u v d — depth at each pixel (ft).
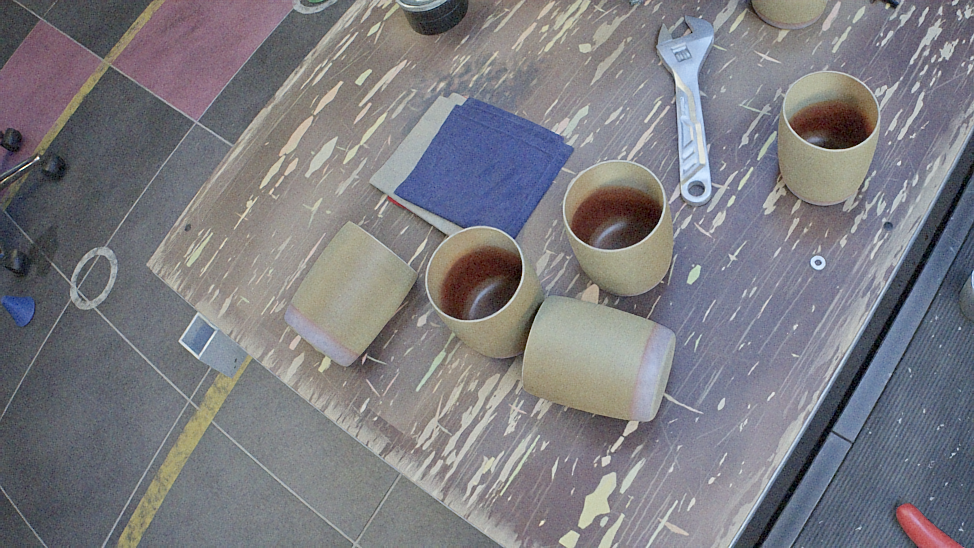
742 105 2.582
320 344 2.195
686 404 2.305
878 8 2.676
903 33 2.638
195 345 2.633
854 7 2.682
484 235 2.190
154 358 5.328
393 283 2.267
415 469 2.298
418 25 2.714
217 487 5.006
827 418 4.261
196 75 6.105
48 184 5.937
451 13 2.701
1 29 6.732
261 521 4.920
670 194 2.502
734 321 2.368
